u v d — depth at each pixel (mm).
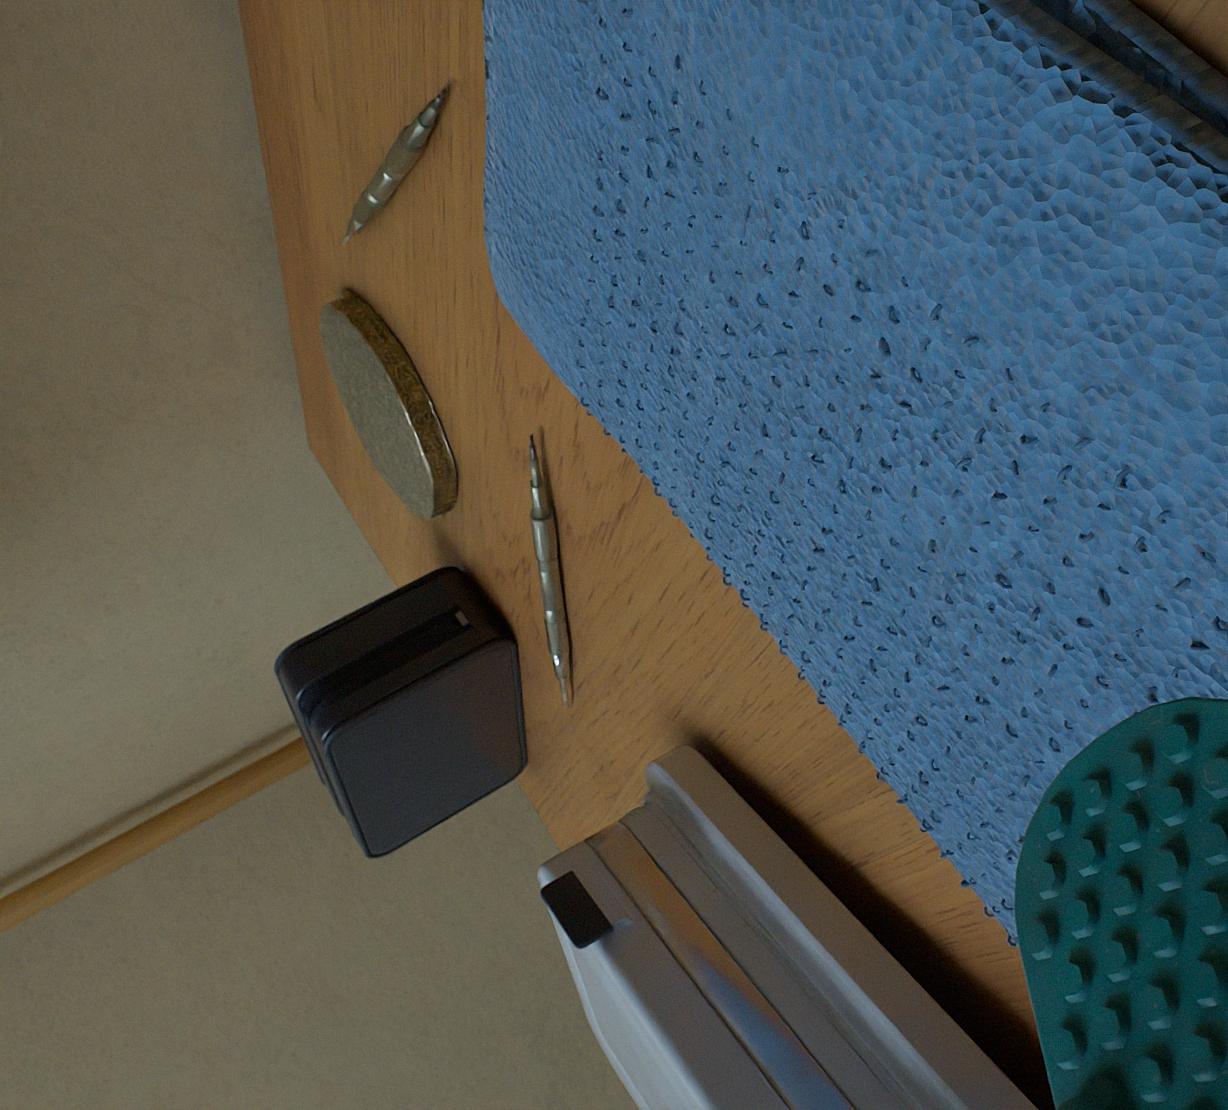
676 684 325
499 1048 1036
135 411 547
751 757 303
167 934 1034
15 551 587
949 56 129
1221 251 112
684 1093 267
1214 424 122
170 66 398
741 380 200
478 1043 1035
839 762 260
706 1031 268
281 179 427
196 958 1030
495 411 346
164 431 573
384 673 434
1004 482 156
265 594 798
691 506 243
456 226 305
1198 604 137
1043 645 165
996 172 130
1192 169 111
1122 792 92
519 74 213
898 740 213
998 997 248
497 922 1079
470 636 442
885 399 170
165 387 544
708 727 319
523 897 1091
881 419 173
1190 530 132
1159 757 90
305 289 474
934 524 174
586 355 245
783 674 264
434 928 1069
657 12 171
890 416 171
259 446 634
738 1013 270
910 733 207
